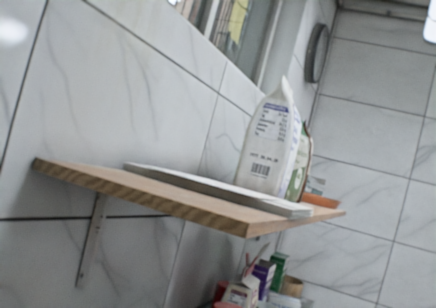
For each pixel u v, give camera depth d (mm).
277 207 667
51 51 555
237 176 1016
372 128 2150
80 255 720
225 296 1156
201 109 1023
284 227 659
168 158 930
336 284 2138
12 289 587
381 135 2133
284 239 2235
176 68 869
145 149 835
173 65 855
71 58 592
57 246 659
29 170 570
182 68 896
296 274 2201
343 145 2186
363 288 2097
